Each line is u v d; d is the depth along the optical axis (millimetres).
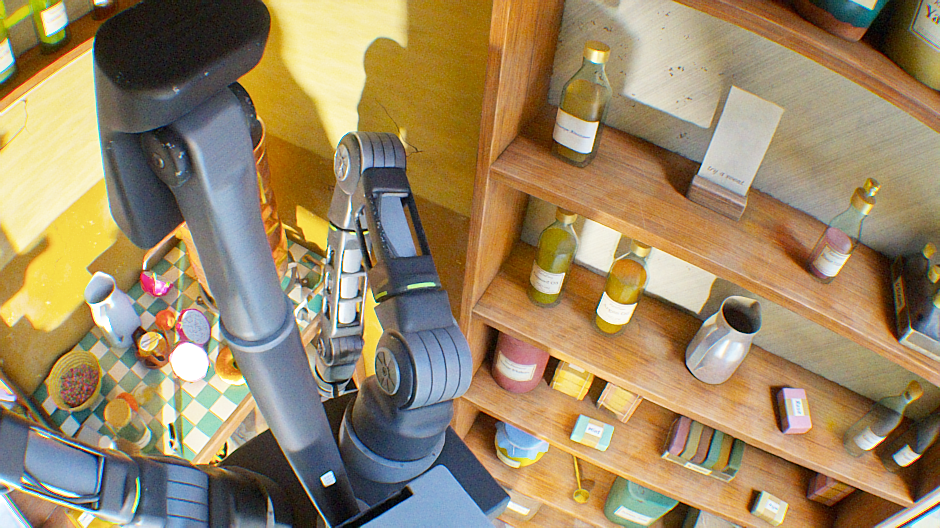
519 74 663
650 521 1213
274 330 337
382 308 739
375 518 465
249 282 297
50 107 885
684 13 627
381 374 729
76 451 445
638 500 1152
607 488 1361
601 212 668
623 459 1071
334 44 962
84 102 969
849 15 403
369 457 766
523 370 1094
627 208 676
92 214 1116
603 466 1070
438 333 730
